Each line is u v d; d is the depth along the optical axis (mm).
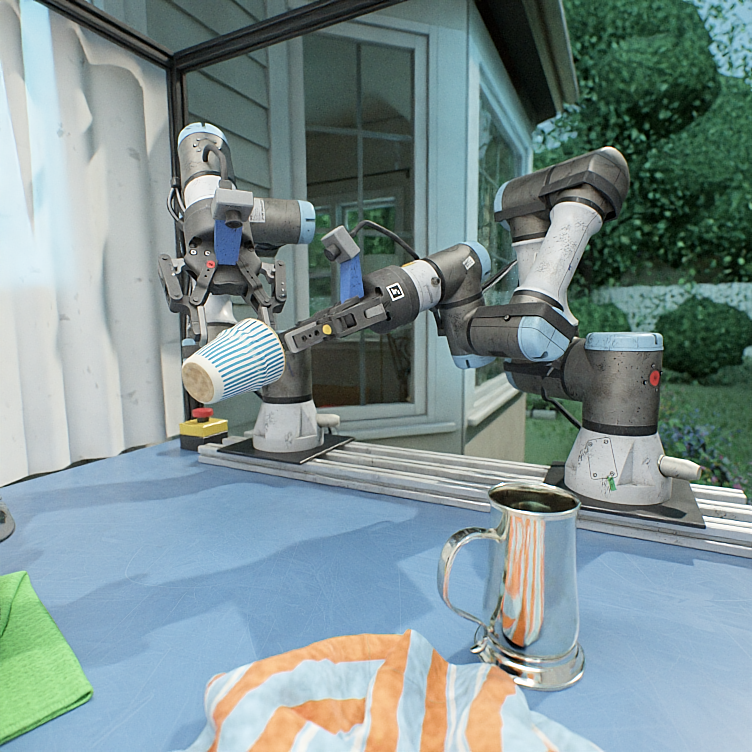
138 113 985
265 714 263
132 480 807
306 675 290
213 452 883
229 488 764
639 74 7252
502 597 361
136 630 418
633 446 599
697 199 9007
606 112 7719
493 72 2012
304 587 482
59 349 877
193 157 577
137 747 304
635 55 7399
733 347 6813
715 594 463
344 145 4415
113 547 570
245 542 580
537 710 329
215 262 522
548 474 705
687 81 7293
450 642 399
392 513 661
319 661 303
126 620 432
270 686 272
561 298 569
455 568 516
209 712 280
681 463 583
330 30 1557
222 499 718
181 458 931
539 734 295
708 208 9133
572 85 3749
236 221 481
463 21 1678
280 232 698
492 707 268
